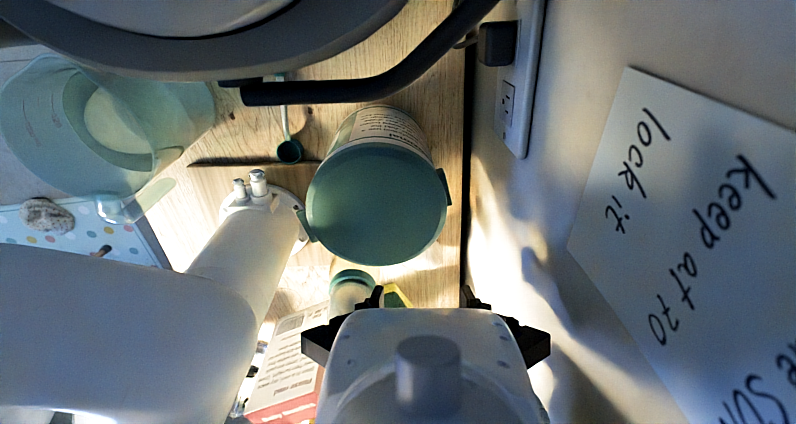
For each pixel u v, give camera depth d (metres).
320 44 0.143
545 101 0.227
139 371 0.178
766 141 0.091
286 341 0.546
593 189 0.171
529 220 0.272
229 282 0.323
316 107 0.424
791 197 0.087
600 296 0.178
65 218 1.426
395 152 0.286
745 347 0.101
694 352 0.120
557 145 0.214
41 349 0.165
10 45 0.157
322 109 0.425
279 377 0.489
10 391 0.155
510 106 0.269
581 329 0.201
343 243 0.328
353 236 0.324
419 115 0.434
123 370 0.175
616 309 0.163
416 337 0.106
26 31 0.136
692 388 0.122
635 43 0.139
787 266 0.089
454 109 0.431
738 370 0.104
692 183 0.115
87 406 0.167
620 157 0.150
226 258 0.345
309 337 0.212
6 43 0.153
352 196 0.303
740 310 0.102
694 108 0.112
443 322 0.187
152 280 0.217
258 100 0.173
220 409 0.217
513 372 0.141
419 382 0.090
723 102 0.104
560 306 0.227
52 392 0.161
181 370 0.188
